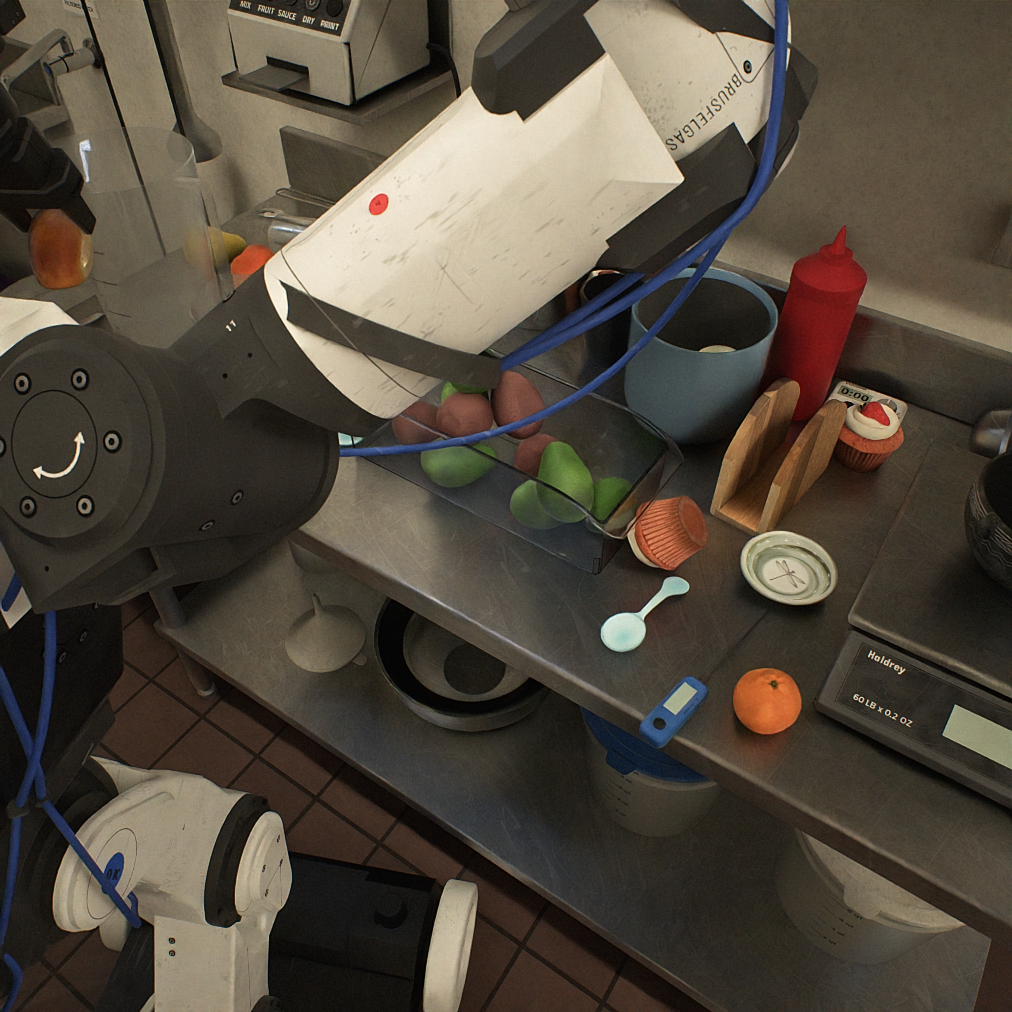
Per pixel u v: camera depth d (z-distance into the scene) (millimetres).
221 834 930
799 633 841
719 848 1335
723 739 762
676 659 820
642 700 789
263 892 958
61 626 497
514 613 858
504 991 1430
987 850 694
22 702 478
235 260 1203
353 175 1393
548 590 878
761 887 1295
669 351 907
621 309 372
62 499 338
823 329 960
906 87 895
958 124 889
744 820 1366
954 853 692
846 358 1096
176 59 1383
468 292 346
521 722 1487
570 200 329
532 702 1401
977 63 848
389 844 1601
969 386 1027
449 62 1148
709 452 1023
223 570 474
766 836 1349
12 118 759
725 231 357
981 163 899
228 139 1550
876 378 1089
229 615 1646
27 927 601
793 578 877
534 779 1415
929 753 727
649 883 1299
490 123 327
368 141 1363
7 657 449
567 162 322
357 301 347
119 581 385
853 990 1198
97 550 341
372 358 358
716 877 1305
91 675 556
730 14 340
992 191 909
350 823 1629
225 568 472
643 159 328
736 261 1127
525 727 1481
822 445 921
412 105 1271
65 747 550
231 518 399
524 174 325
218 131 1552
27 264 2328
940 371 1036
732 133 346
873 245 1014
